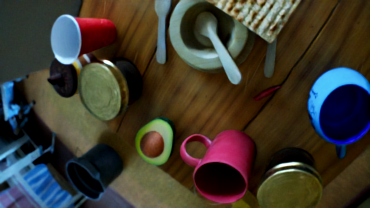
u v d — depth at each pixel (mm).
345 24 269
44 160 2090
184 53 339
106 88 358
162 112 432
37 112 1827
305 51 312
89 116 1535
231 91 371
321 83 273
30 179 1692
